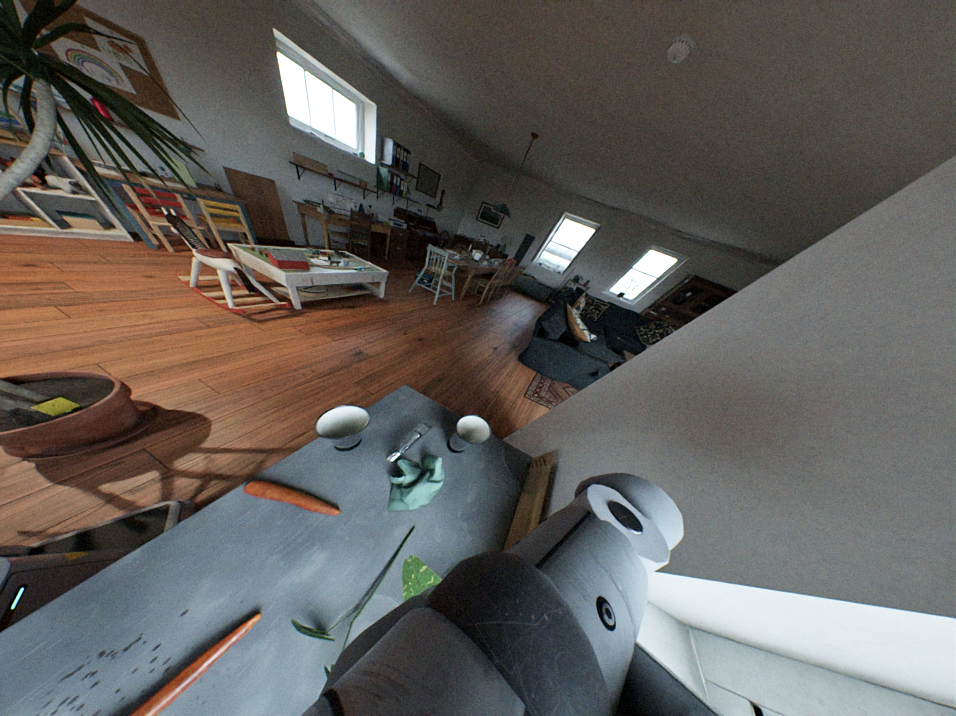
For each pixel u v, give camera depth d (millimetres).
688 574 203
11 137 1445
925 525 133
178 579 270
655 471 307
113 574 258
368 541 354
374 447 482
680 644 257
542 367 2420
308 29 2106
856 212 1882
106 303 1366
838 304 269
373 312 2375
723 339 386
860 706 172
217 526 315
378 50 2313
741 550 187
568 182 4020
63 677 207
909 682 155
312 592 295
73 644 220
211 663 228
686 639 262
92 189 1685
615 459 388
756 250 3655
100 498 737
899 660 146
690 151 1951
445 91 2591
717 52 1143
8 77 457
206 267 2037
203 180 2240
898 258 252
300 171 2764
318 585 301
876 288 248
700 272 4521
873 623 136
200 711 214
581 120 2126
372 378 1584
